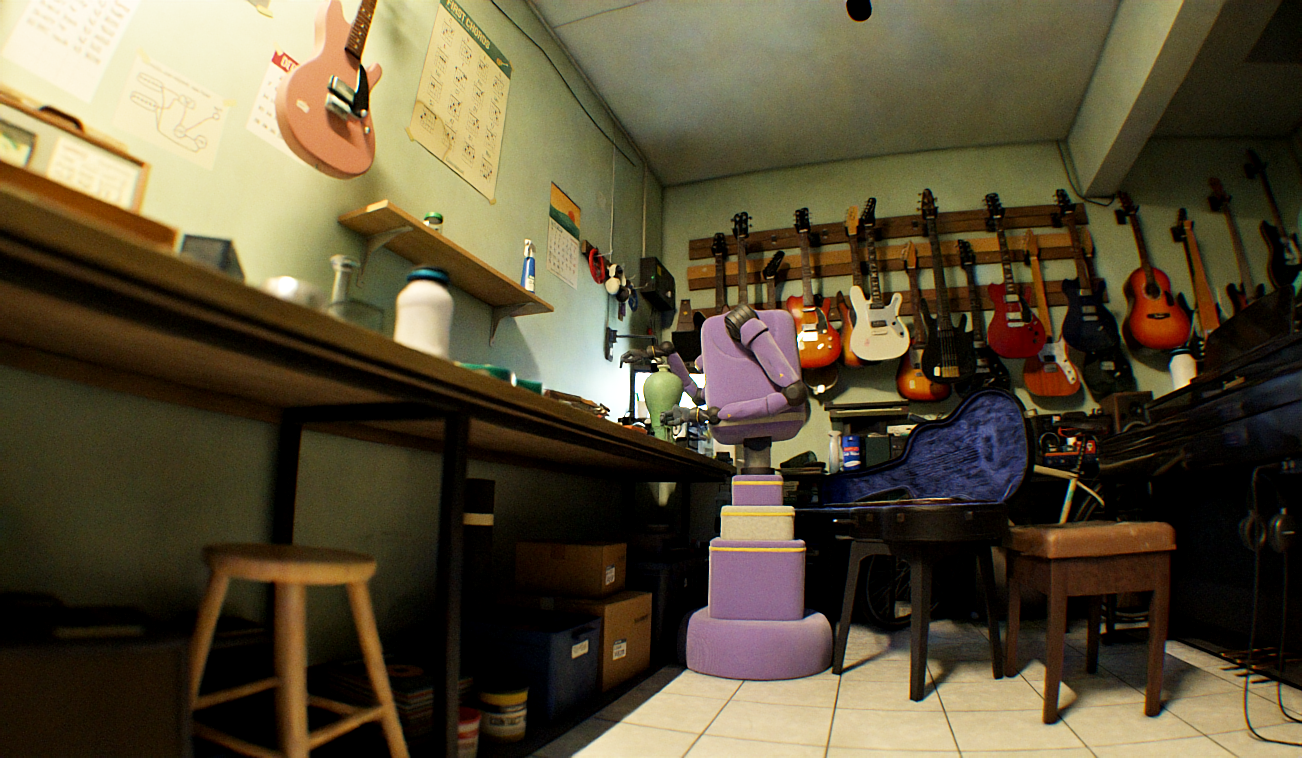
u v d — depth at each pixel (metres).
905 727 1.273
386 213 1.472
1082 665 1.554
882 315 3.127
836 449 2.957
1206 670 1.214
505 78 2.321
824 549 2.948
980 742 1.109
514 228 2.360
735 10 2.521
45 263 0.446
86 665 0.479
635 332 3.545
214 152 1.151
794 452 3.489
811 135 3.471
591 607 1.713
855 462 2.875
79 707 0.459
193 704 0.752
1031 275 3.080
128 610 0.646
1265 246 2.413
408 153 1.781
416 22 1.798
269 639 1.025
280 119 1.203
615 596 1.877
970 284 3.105
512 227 2.346
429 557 1.792
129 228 0.626
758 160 3.803
